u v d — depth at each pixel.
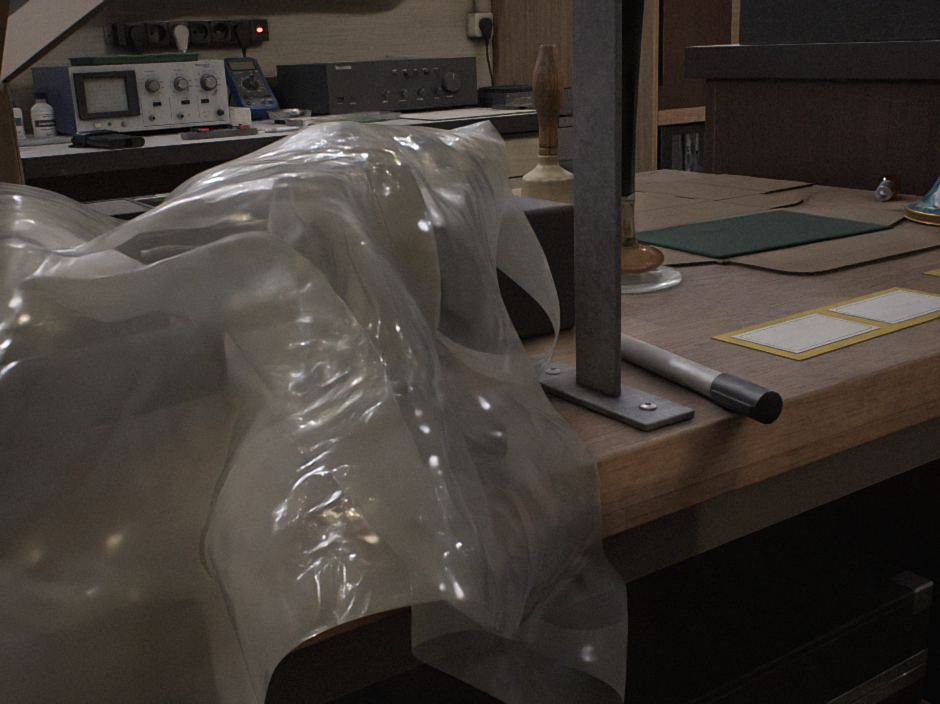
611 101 0.460
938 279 0.718
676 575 1.042
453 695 0.865
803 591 1.002
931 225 0.910
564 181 0.878
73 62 2.284
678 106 2.728
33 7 0.699
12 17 0.724
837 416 0.521
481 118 2.400
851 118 1.167
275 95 2.827
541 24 2.980
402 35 3.018
